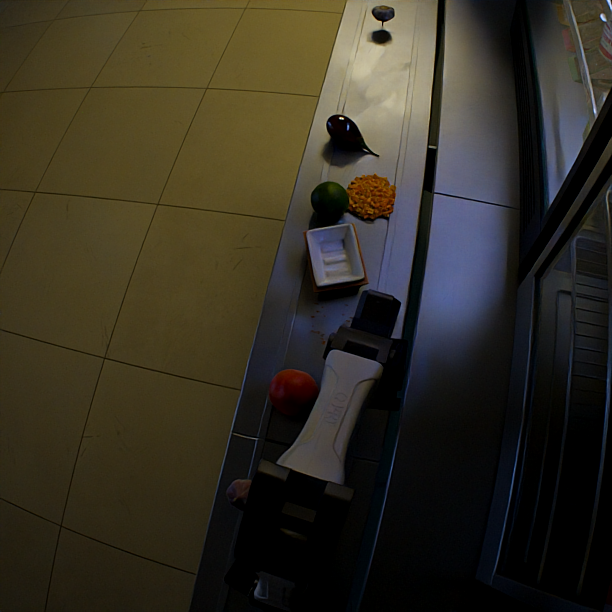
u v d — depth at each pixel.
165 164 2.191
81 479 1.717
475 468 0.788
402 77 1.176
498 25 1.164
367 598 0.726
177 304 1.938
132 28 2.619
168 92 2.364
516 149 1.008
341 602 0.774
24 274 2.060
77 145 2.301
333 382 0.571
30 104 2.477
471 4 1.203
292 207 1.060
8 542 1.634
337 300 0.978
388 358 0.628
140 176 2.181
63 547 1.622
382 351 0.617
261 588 0.585
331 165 1.091
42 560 1.604
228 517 0.847
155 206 2.112
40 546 1.626
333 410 0.536
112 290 1.987
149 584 1.560
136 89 2.401
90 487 1.704
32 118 2.428
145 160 2.212
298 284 0.993
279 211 2.045
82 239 2.091
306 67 2.340
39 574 1.583
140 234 2.069
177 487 1.686
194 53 2.460
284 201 2.060
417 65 1.189
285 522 0.486
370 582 0.736
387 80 1.175
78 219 2.133
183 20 2.590
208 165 2.164
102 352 1.894
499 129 1.030
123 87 2.420
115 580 1.569
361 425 0.888
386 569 0.742
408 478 0.795
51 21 2.792
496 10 1.190
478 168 0.996
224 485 0.869
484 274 0.911
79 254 2.065
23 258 2.091
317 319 0.967
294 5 2.548
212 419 1.767
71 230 2.115
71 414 1.812
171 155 2.207
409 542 0.755
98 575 1.578
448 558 0.737
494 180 0.983
